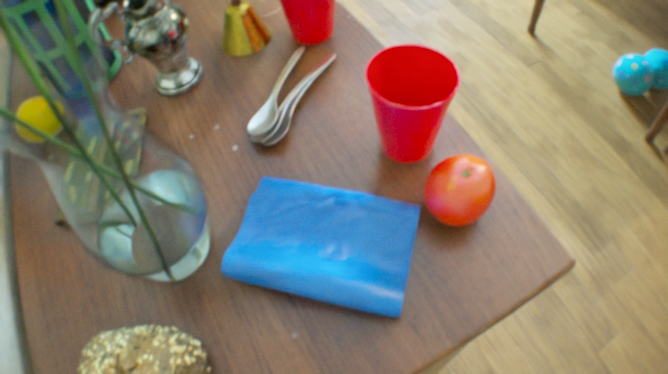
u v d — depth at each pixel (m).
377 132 0.421
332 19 0.480
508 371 1.120
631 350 1.104
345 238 0.352
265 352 0.319
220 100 0.460
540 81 1.676
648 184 1.389
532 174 1.447
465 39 1.830
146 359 0.289
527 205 0.368
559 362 1.116
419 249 0.355
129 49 0.403
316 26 0.469
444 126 0.420
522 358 1.135
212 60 0.497
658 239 1.276
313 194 0.369
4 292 0.357
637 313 1.159
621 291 1.201
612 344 1.121
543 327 1.175
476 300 0.329
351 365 0.310
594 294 1.207
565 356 1.122
